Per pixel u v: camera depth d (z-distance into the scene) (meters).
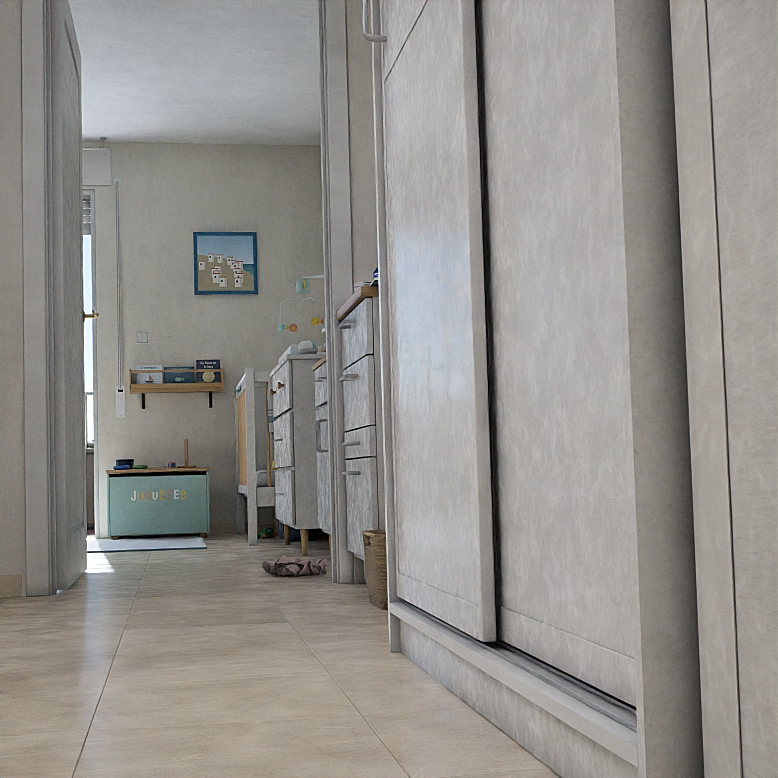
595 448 1.383
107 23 5.768
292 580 4.229
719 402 1.059
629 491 1.149
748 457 1.012
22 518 3.910
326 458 4.834
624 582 1.300
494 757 1.547
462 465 1.899
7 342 3.940
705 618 1.094
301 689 2.078
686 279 1.123
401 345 2.393
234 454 7.807
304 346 5.572
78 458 4.611
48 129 4.040
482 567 1.788
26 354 3.934
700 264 1.092
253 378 6.491
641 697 1.127
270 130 7.654
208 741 1.688
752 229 0.998
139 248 7.797
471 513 1.846
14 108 3.994
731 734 1.046
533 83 1.594
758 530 0.997
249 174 7.946
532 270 1.614
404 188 2.333
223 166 7.922
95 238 7.771
